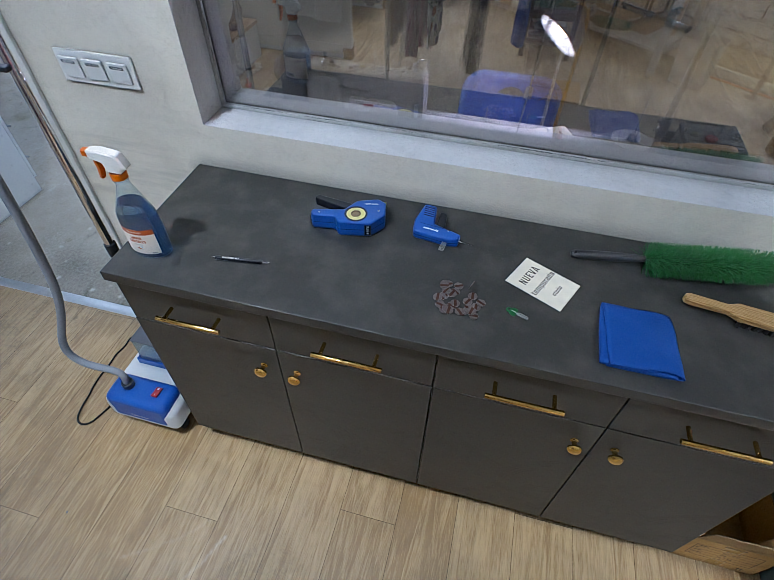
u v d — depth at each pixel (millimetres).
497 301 1081
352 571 1507
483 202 1268
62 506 1622
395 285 1109
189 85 1243
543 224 1263
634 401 993
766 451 999
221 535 1570
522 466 1325
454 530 1592
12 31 1263
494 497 1523
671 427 1024
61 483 1673
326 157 1294
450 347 995
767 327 1009
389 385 1198
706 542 1433
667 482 1189
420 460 1513
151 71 1242
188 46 1196
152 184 1543
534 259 1174
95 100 1357
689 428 999
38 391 1910
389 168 1268
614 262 1172
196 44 1224
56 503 1628
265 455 1752
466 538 1577
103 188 1618
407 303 1073
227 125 1321
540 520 1618
